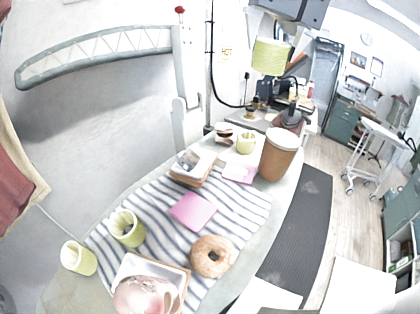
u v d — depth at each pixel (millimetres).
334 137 2300
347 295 144
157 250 259
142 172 625
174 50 385
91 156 402
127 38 269
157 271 198
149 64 439
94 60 232
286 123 661
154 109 549
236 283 211
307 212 1243
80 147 359
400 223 527
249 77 954
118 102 415
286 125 670
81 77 278
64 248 172
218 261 231
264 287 757
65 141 308
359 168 1723
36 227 242
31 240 215
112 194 525
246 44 850
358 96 1881
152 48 338
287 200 359
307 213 1234
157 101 544
